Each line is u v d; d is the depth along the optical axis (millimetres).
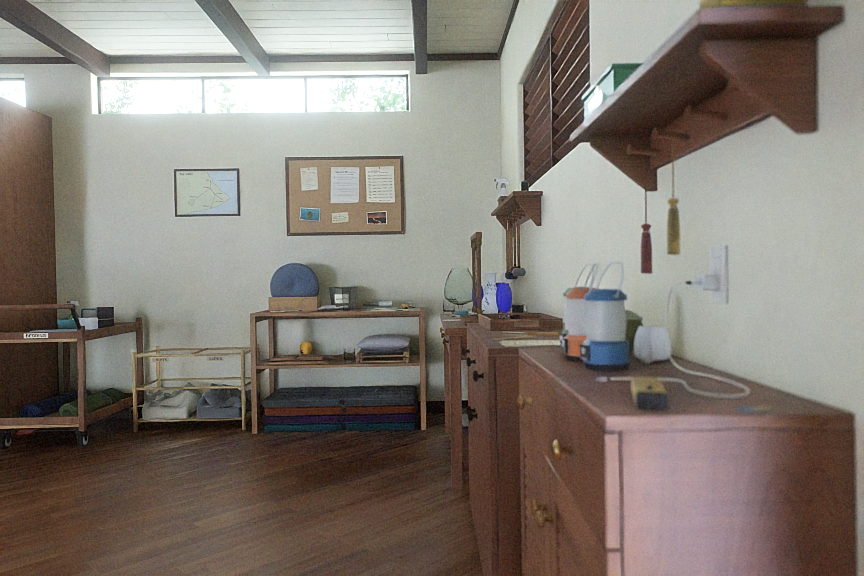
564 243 2721
